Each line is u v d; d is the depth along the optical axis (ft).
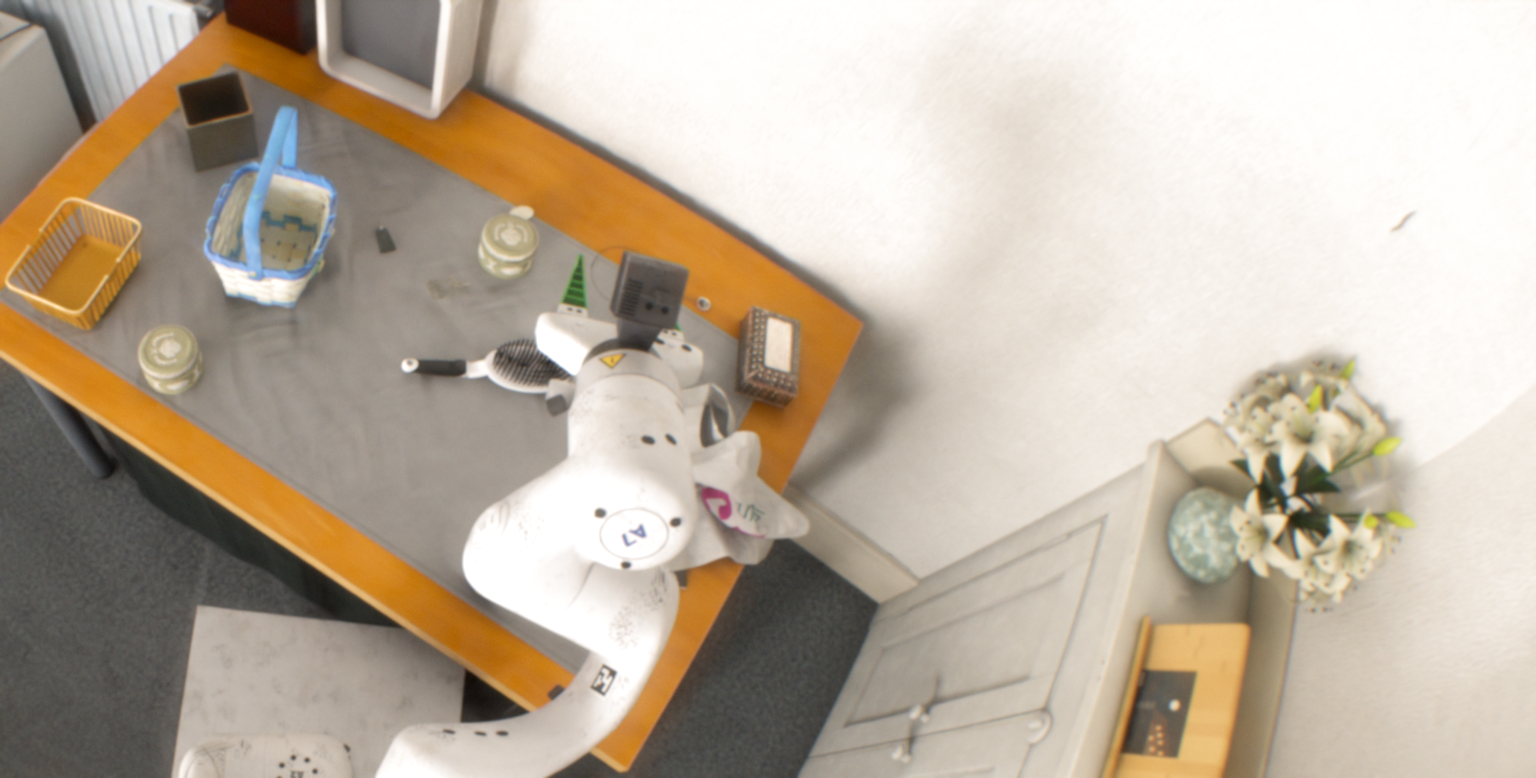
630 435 1.607
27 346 4.049
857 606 6.160
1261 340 2.419
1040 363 3.538
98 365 4.015
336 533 3.804
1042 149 2.671
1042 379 3.602
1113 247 2.752
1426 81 0.753
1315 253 1.900
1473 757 1.189
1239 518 2.494
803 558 6.254
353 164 4.272
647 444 1.586
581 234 4.163
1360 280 1.752
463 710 6.028
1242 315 2.428
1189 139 2.093
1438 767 1.414
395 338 4.021
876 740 4.980
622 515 1.578
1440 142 0.870
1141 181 2.413
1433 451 1.775
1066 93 2.390
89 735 6.015
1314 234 1.849
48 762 5.972
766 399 3.912
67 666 6.131
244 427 3.923
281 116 3.438
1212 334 2.628
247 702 4.122
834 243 3.893
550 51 3.978
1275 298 2.222
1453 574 1.552
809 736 5.939
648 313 1.792
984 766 3.684
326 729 4.088
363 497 3.838
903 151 3.182
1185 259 2.496
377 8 3.991
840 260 3.956
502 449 3.884
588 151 4.446
